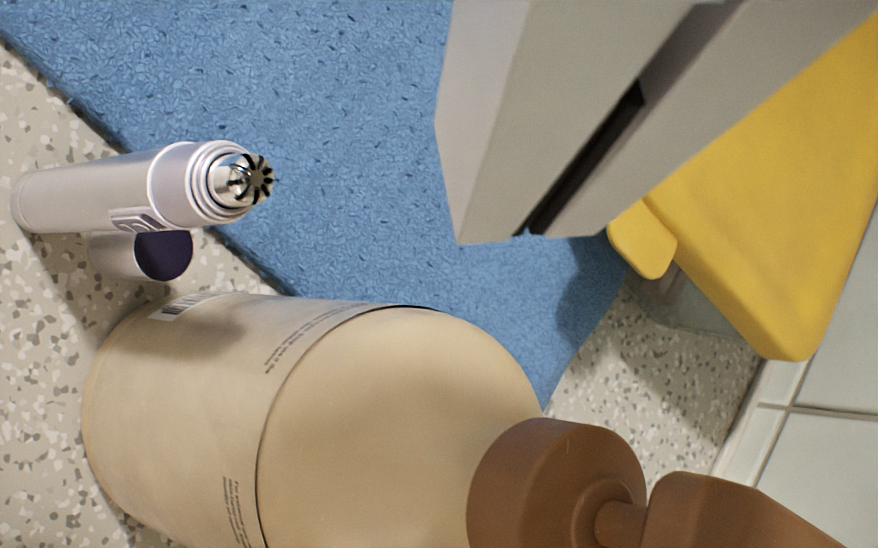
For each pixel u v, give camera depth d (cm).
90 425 30.6
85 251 32.0
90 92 31.3
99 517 32.2
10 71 30.5
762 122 39.5
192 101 32.9
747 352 49.7
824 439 45.8
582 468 20.3
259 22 34.0
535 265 40.1
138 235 29.3
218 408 24.8
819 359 48.7
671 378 46.7
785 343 39.9
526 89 10.3
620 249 35.4
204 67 33.0
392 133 37.1
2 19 29.7
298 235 35.2
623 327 44.9
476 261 39.1
